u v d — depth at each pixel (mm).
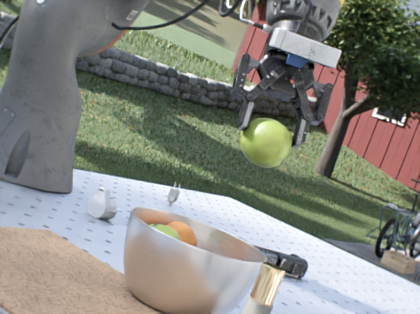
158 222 1088
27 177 1433
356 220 12717
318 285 1533
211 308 947
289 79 1009
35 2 1414
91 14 1438
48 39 1412
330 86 1019
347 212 13586
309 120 1002
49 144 1460
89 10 1433
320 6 1010
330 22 1031
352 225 11472
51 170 1465
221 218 1943
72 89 1473
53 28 1407
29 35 1420
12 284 858
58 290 896
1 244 996
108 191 1393
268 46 1017
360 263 2057
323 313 1302
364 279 1817
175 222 1062
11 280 870
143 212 1060
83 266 1034
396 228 8996
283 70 1001
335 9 1031
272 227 2124
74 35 1429
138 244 949
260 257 1039
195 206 1984
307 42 947
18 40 1441
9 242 1018
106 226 1354
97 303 901
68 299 877
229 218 1994
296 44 946
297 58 979
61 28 1411
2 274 879
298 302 1315
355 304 1480
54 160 1470
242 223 1991
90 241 1210
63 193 1509
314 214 11036
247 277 955
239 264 933
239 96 993
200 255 914
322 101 1011
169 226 1054
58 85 1447
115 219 1444
